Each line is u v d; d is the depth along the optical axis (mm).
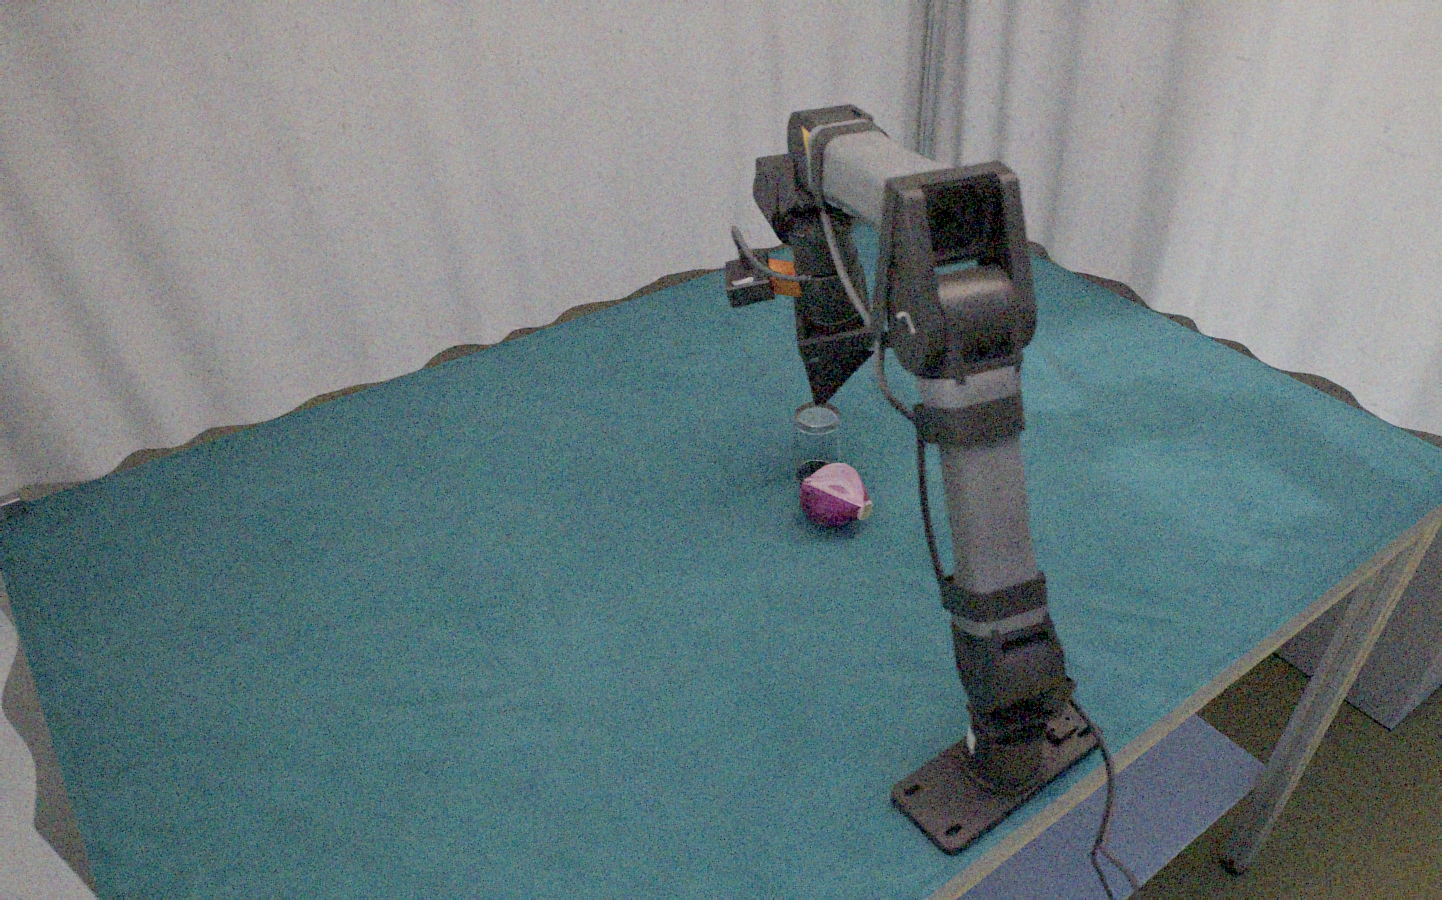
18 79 931
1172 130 1312
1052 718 800
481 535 1067
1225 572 1034
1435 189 1099
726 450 1182
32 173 963
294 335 1203
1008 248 683
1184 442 1201
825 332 965
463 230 1249
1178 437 1208
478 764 851
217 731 873
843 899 762
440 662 935
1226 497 1124
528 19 1178
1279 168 1230
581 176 1319
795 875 777
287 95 1052
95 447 1118
